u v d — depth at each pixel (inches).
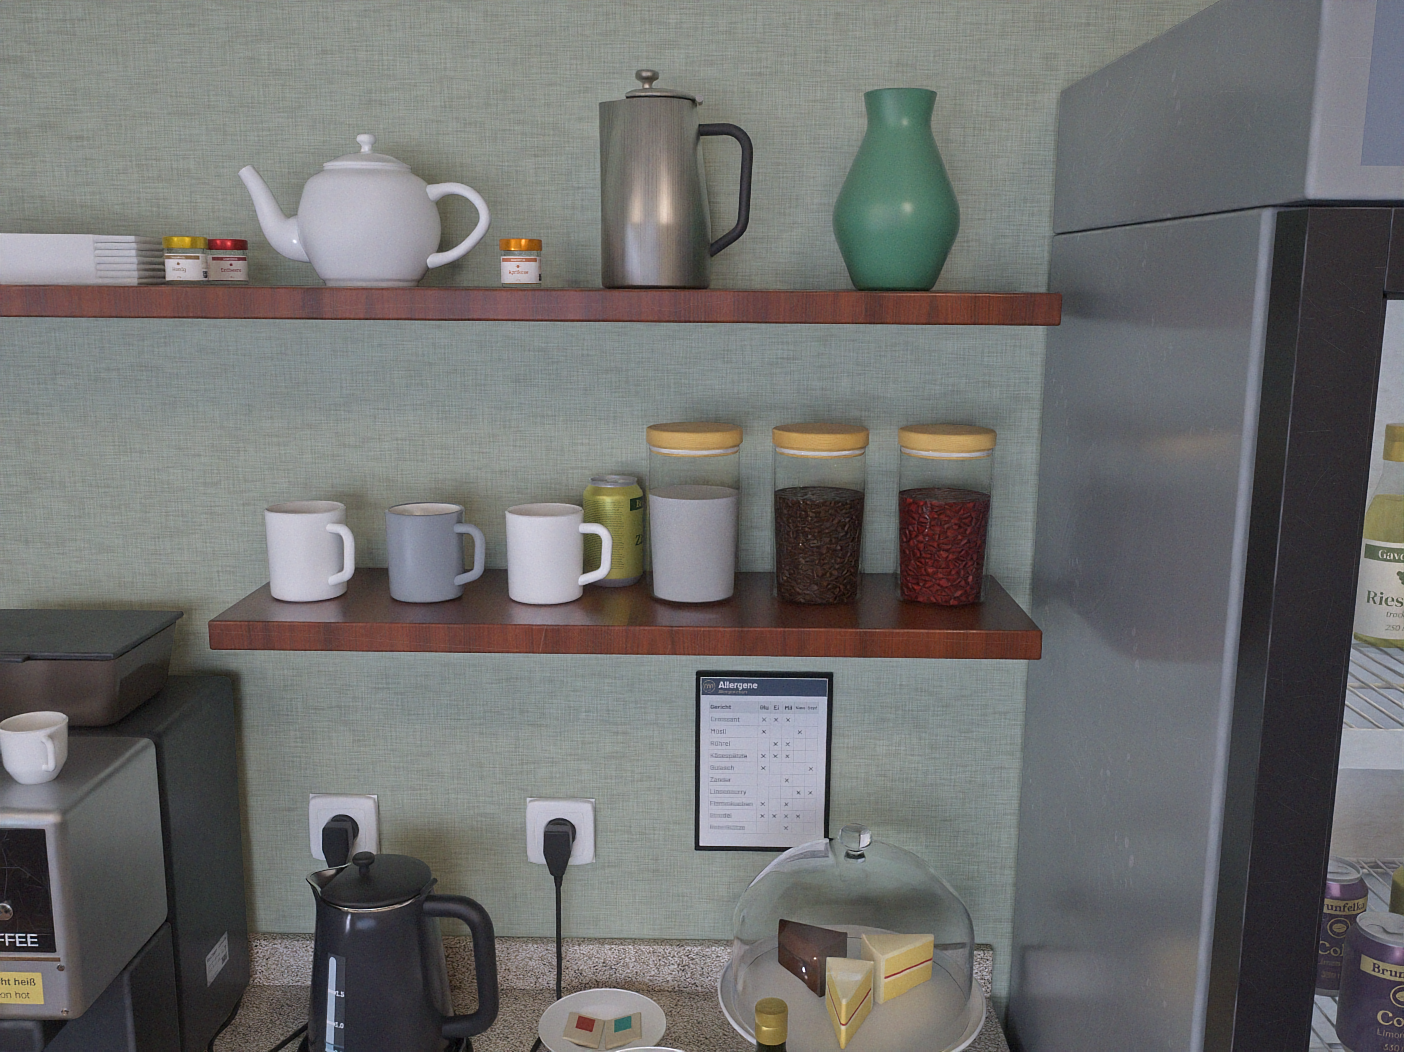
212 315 46.68
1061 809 51.46
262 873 60.98
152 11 53.82
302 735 59.67
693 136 48.91
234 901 58.12
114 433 57.18
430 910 52.93
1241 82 34.14
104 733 50.37
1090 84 48.43
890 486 57.03
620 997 59.11
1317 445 31.15
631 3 53.45
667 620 49.39
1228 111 35.01
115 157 54.96
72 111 54.63
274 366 56.50
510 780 59.91
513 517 51.08
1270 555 32.03
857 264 49.48
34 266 49.15
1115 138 45.22
